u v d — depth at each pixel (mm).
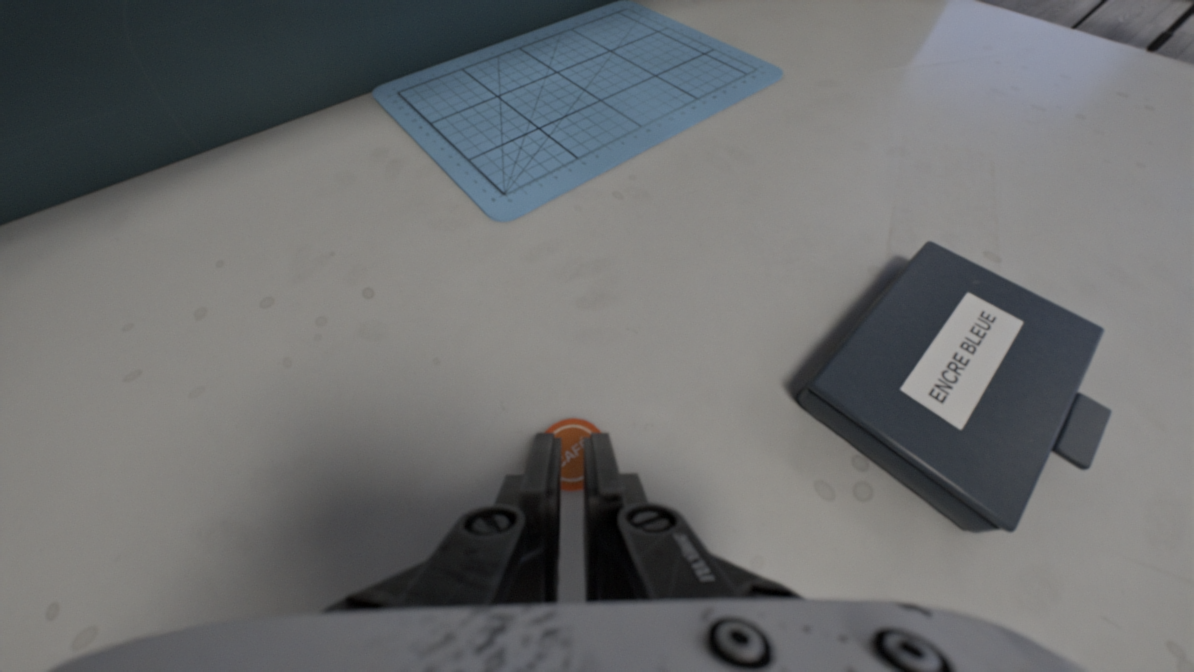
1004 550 124
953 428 129
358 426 150
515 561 63
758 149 237
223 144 250
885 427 130
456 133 247
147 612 120
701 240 198
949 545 125
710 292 180
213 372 163
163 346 170
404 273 190
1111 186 214
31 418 154
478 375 160
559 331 171
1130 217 201
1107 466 137
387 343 169
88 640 116
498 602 54
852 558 124
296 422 151
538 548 71
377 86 282
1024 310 153
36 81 192
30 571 126
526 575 69
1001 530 127
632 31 319
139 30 201
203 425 151
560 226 205
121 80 208
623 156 232
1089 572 121
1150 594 118
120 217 215
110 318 179
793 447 143
